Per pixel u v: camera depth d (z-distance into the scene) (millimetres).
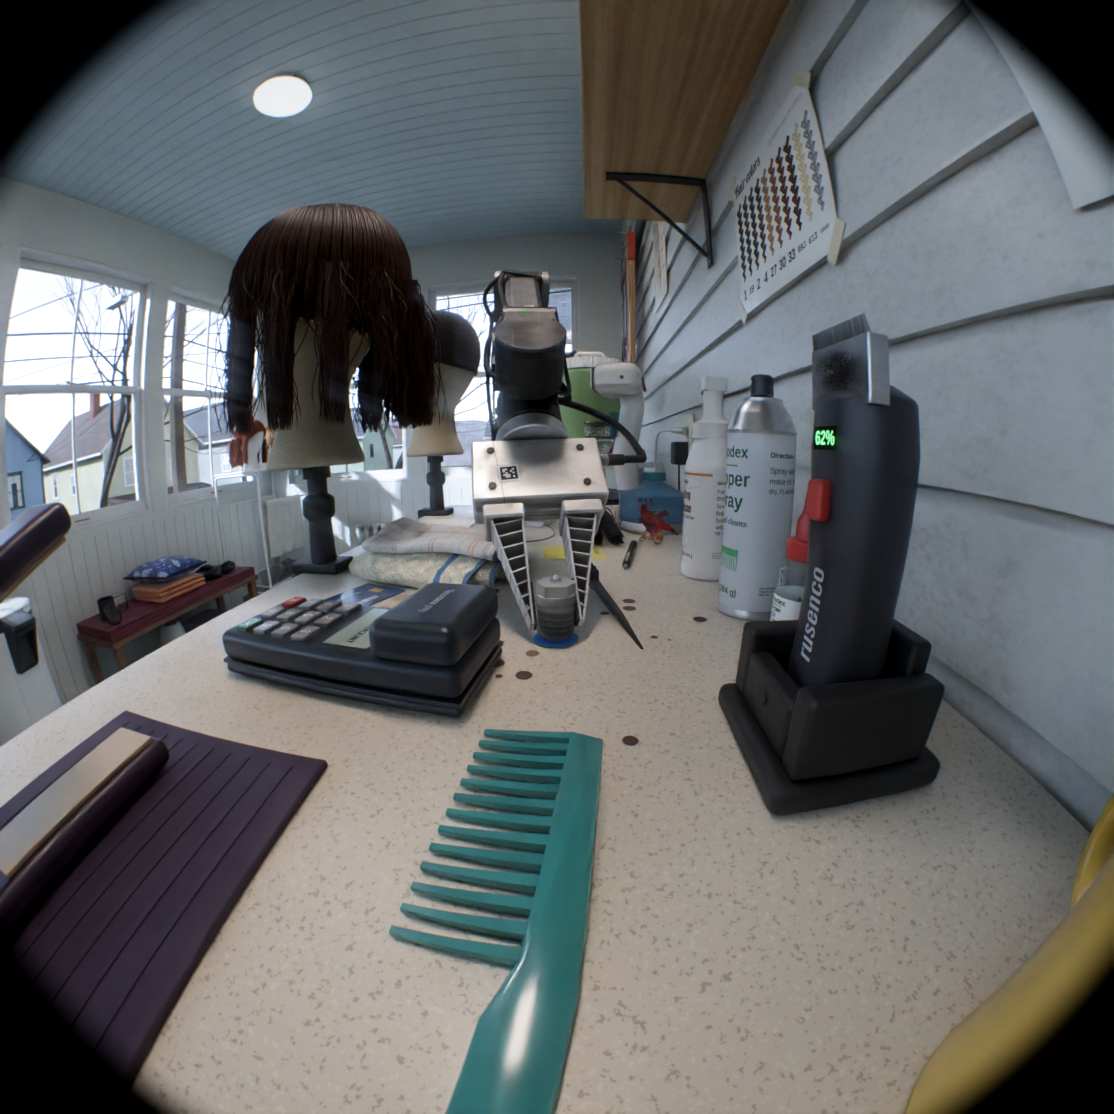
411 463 2801
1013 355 143
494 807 153
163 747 137
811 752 137
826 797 136
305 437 412
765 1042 59
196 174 1087
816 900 101
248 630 234
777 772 149
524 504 349
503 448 364
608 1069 58
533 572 484
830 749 137
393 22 641
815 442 158
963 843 102
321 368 339
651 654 288
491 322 638
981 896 77
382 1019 68
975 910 73
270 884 103
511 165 1625
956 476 199
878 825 125
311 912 97
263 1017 57
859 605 144
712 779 168
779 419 304
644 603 385
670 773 174
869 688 137
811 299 362
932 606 225
